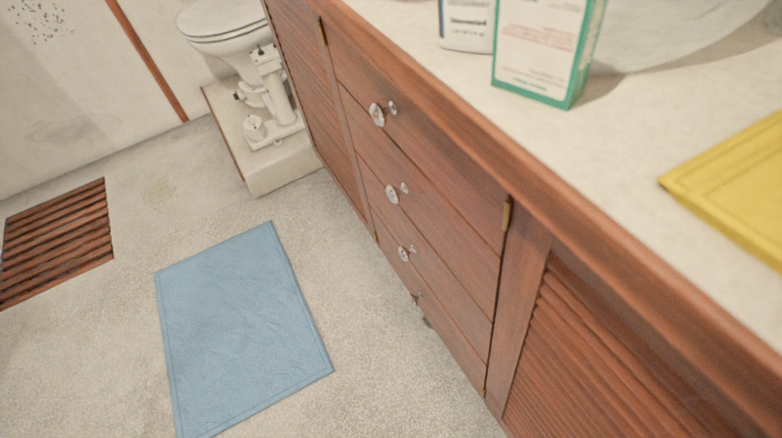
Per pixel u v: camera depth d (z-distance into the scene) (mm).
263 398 1095
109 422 1121
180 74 1803
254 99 1683
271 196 1563
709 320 226
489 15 397
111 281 1422
